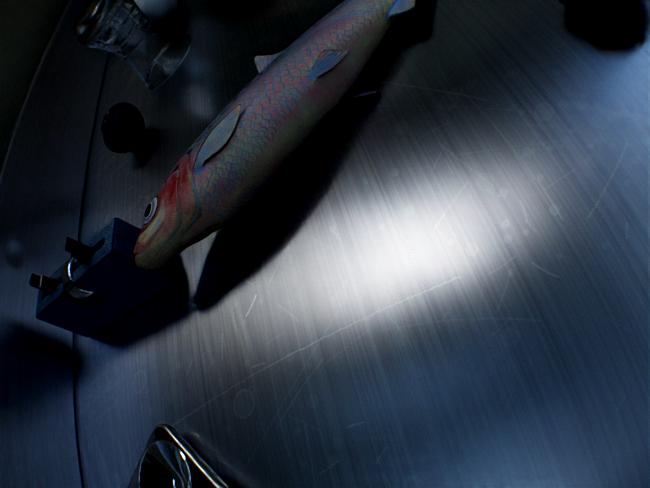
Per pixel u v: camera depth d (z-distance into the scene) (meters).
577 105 0.152
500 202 0.157
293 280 0.198
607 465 0.105
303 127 0.206
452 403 0.141
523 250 0.146
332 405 0.165
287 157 0.210
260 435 0.177
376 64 0.219
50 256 0.311
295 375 0.179
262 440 0.176
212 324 0.216
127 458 0.218
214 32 0.342
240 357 0.199
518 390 0.130
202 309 0.224
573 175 0.144
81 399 0.264
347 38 0.204
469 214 0.162
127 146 0.325
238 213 0.216
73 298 0.244
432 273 0.162
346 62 0.205
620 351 0.116
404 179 0.184
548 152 0.153
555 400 0.123
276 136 0.201
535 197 0.150
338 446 0.157
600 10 0.145
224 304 0.217
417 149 0.186
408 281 0.167
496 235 0.154
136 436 0.220
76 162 0.382
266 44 0.286
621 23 0.150
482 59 0.184
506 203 0.156
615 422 0.109
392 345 0.161
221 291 0.221
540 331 0.133
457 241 0.161
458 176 0.171
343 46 0.204
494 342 0.141
